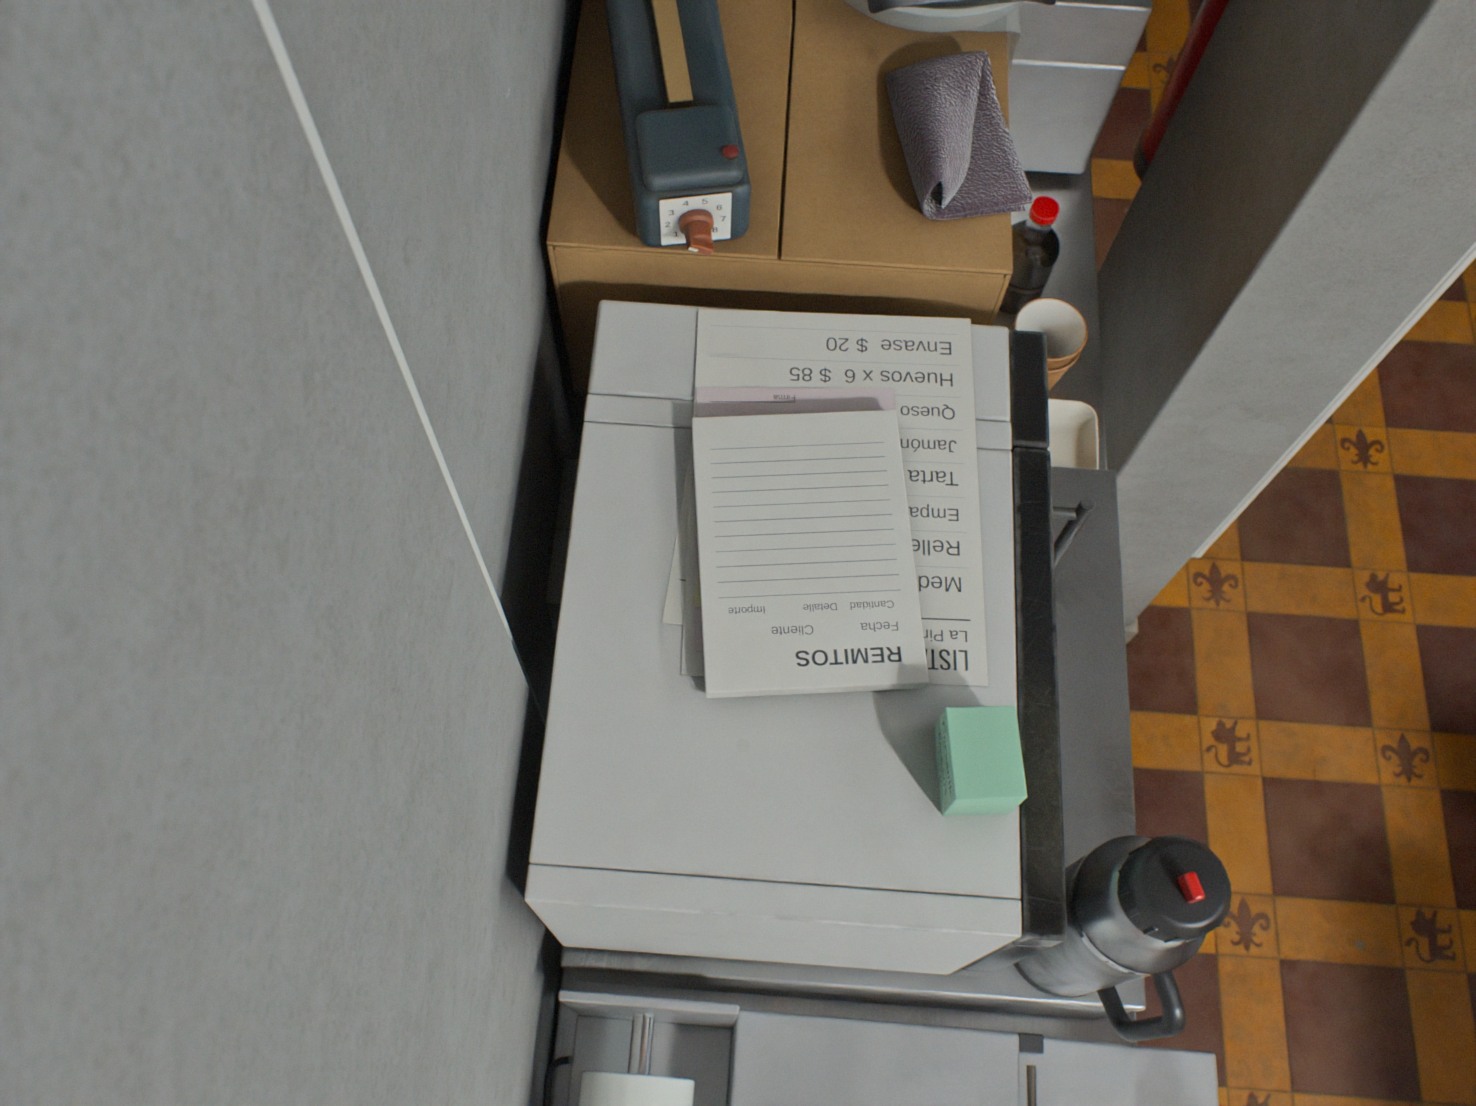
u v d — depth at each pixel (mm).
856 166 1029
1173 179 1552
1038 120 1463
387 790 534
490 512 897
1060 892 834
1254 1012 2049
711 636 877
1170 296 1533
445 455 749
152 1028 322
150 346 295
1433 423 2465
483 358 837
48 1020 270
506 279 896
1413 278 1276
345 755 471
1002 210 1011
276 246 368
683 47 972
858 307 1050
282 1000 419
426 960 631
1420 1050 2030
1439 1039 2037
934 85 1024
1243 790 2187
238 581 357
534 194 983
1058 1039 1127
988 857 840
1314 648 2287
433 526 582
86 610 274
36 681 256
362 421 463
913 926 822
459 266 751
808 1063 1078
